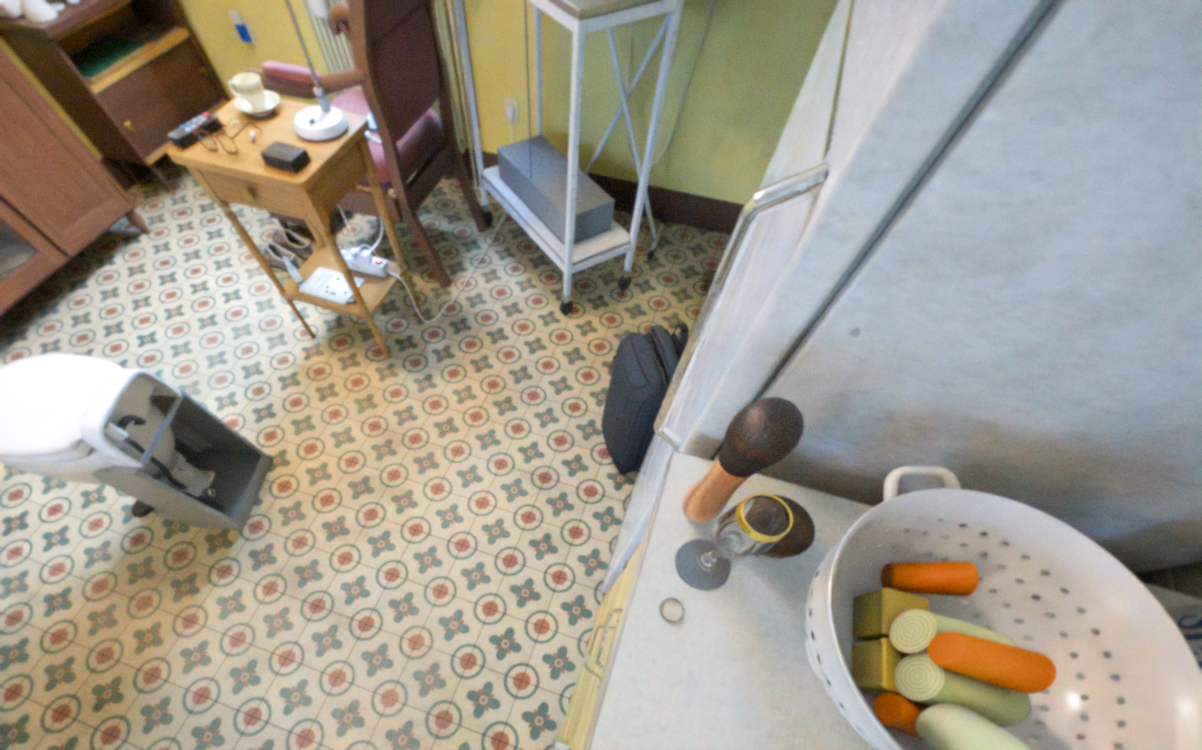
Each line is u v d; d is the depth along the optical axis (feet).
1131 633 0.794
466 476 4.634
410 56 4.208
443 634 3.951
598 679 1.960
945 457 1.146
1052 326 0.785
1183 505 1.038
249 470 4.524
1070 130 0.570
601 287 5.858
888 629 0.917
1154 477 0.995
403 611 4.035
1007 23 0.512
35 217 5.063
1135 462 0.976
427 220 6.420
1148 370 0.798
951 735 0.722
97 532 4.335
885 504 0.847
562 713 3.688
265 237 6.230
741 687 1.047
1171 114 0.532
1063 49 0.516
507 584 4.149
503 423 4.922
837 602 1.048
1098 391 0.862
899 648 0.875
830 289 0.858
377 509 4.465
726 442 0.870
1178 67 0.501
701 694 1.040
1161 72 0.508
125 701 3.699
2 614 3.993
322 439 4.813
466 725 3.644
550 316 5.625
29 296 5.698
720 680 1.054
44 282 5.810
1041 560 0.884
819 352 0.988
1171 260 0.652
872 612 0.966
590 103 5.483
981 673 0.731
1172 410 0.848
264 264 4.456
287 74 3.906
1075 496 1.121
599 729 1.007
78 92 5.423
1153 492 1.032
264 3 5.661
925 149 0.632
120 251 6.080
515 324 5.561
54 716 3.647
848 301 0.864
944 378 0.945
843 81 0.900
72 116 5.785
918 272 0.777
